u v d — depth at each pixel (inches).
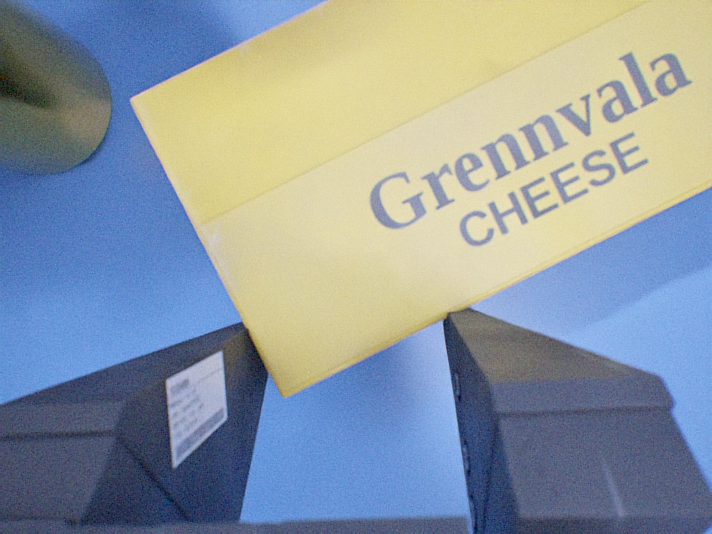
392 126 5.80
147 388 3.53
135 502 3.32
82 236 9.29
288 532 2.47
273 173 5.79
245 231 5.78
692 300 9.53
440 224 5.81
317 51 5.75
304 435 9.48
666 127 5.82
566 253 5.88
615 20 5.77
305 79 5.76
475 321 5.13
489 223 5.82
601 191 5.83
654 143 5.83
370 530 2.43
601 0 5.79
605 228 5.85
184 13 9.19
